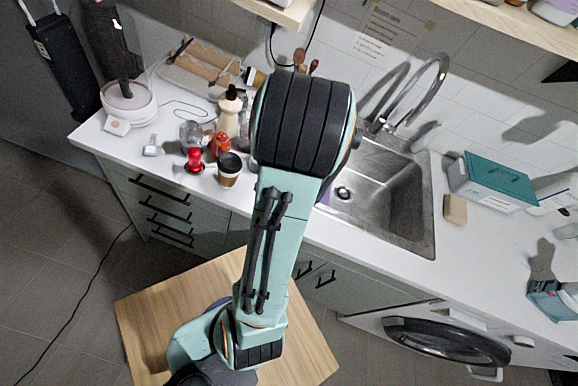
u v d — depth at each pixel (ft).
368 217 3.294
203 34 3.158
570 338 2.455
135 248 4.645
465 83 2.702
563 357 2.829
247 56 3.106
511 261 2.766
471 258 2.649
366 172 3.598
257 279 0.758
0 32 3.122
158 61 2.949
